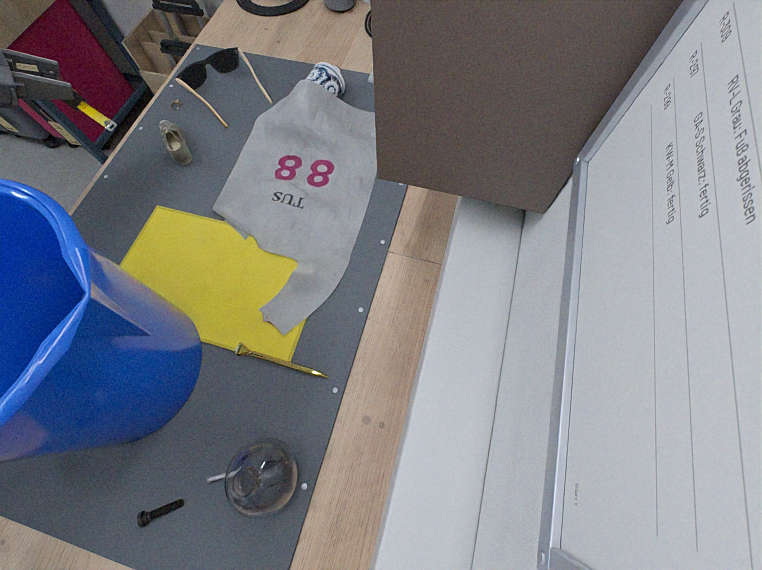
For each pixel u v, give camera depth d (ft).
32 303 1.545
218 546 1.444
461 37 0.640
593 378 0.505
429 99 0.772
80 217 2.098
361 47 2.649
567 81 0.657
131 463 1.573
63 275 1.538
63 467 1.574
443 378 1.032
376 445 1.587
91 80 5.602
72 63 5.283
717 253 0.341
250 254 1.958
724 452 0.284
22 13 4.377
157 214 2.079
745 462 0.265
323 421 1.620
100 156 5.817
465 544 0.875
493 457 0.914
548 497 0.517
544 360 0.740
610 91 0.652
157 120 2.392
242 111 2.404
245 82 2.515
